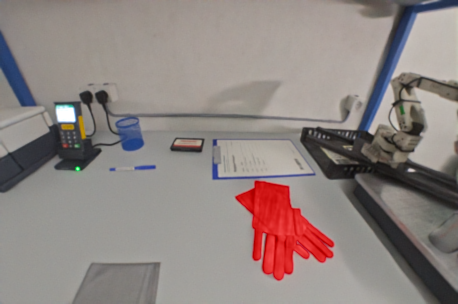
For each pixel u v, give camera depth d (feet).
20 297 0.621
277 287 0.804
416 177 1.199
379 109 2.411
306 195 1.418
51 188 1.222
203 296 0.749
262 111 2.310
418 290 0.762
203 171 1.617
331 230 1.117
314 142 1.701
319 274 0.861
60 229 0.942
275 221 1.128
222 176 1.558
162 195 1.313
